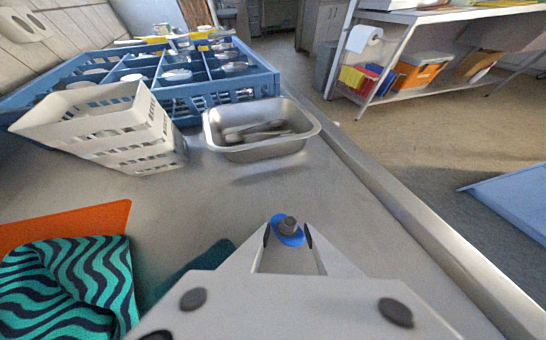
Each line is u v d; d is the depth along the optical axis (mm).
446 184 1103
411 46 1608
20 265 159
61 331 127
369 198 215
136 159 221
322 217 200
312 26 2758
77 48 593
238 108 294
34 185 260
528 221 808
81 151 182
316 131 222
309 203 214
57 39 526
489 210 969
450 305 141
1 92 348
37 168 286
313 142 296
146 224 206
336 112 1782
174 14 1049
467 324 133
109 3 946
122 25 1001
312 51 3016
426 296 146
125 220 210
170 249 184
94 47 683
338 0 2442
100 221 210
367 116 1699
